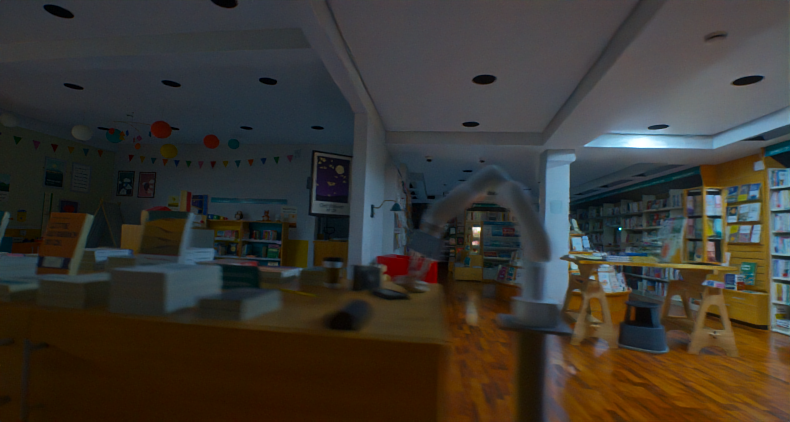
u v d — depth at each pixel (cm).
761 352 347.5
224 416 72.0
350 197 426.1
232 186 802.0
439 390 67.4
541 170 546.9
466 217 1323.3
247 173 799.8
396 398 68.2
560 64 310.1
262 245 755.6
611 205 923.4
